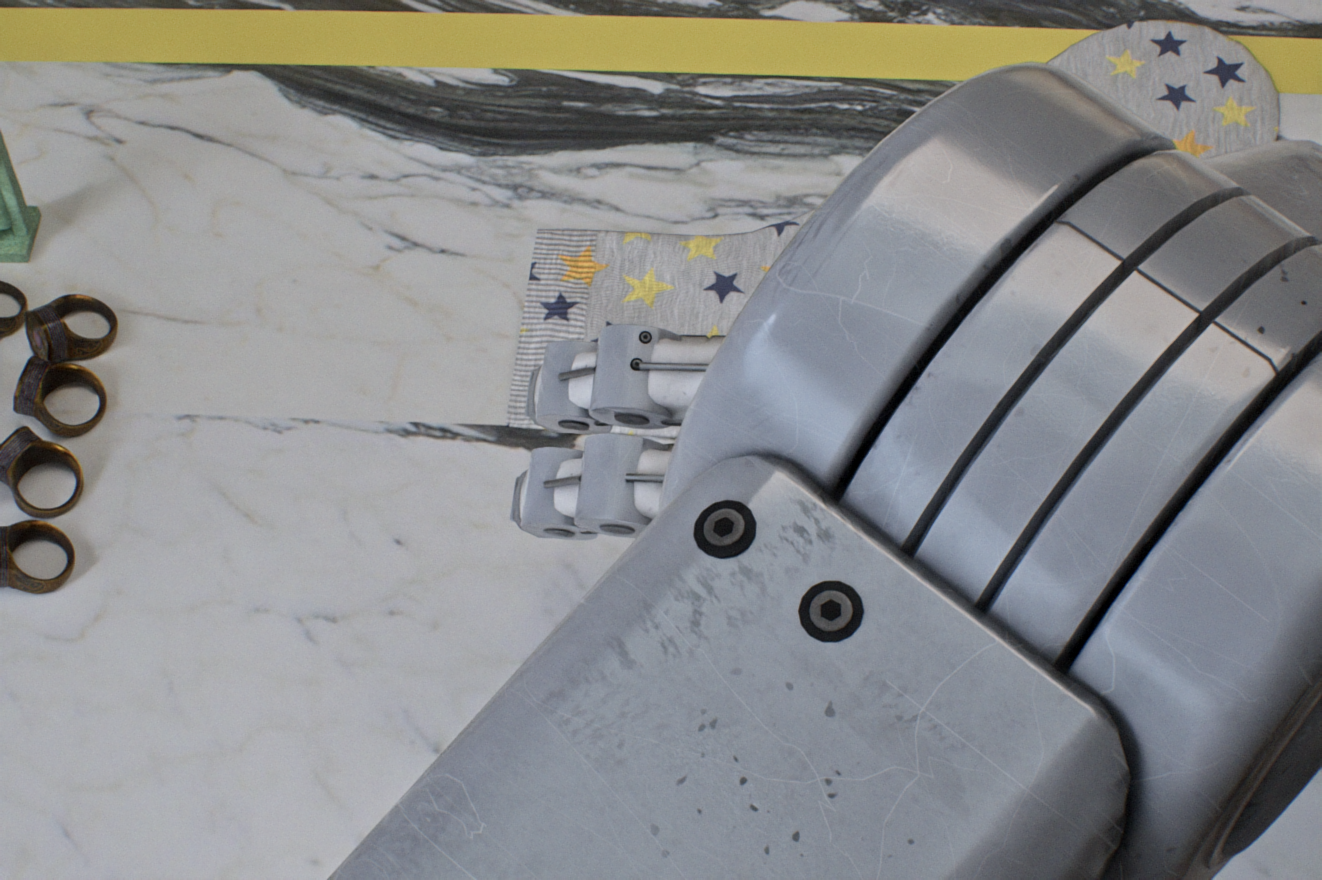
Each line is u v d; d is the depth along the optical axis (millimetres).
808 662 335
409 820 337
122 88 959
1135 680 328
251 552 841
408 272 903
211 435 868
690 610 340
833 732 332
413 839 335
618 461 700
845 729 332
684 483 361
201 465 861
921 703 331
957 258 342
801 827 328
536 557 835
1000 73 364
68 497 856
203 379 881
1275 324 337
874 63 948
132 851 782
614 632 341
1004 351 337
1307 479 325
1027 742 328
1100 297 340
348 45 965
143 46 970
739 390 350
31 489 859
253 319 895
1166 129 922
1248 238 349
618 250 901
